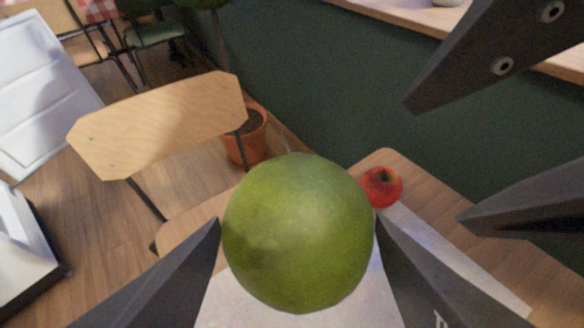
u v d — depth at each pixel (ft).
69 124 4.573
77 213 4.447
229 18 5.002
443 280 0.227
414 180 1.460
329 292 0.288
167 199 4.518
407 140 2.728
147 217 4.294
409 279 0.262
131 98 1.866
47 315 3.374
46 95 4.153
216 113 2.245
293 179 0.309
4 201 3.755
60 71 4.268
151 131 2.050
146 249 3.907
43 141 4.262
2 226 3.213
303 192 0.297
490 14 0.267
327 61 3.198
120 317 0.212
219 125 2.319
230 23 5.073
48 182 4.991
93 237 4.109
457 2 2.103
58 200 4.671
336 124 3.680
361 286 1.101
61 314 3.370
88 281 3.639
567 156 1.673
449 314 0.203
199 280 0.311
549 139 1.709
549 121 1.665
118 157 1.990
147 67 8.033
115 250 3.931
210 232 0.338
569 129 1.602
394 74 2.475
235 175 4.785
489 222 0.187
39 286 3.417
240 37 4.993
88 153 1.847
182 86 2.000
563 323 0.969
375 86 2.744
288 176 0.314
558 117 1.618
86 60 5.229
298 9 3.190
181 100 2.052
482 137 2.066
